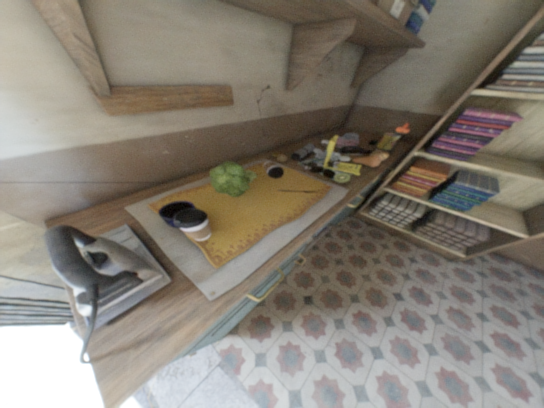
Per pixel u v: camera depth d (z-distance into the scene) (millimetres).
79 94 358
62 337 810
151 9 351
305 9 432
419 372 768
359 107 1268
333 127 1308
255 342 827
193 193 561
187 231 348
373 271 1158
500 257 1299
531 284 1133
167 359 248
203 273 346
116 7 321
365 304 987
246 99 636
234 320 596
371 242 1361
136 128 462
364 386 725
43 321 731
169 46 404
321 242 1338
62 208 464
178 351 256
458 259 1209
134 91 402
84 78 349
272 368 757
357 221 1551
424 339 866
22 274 501
